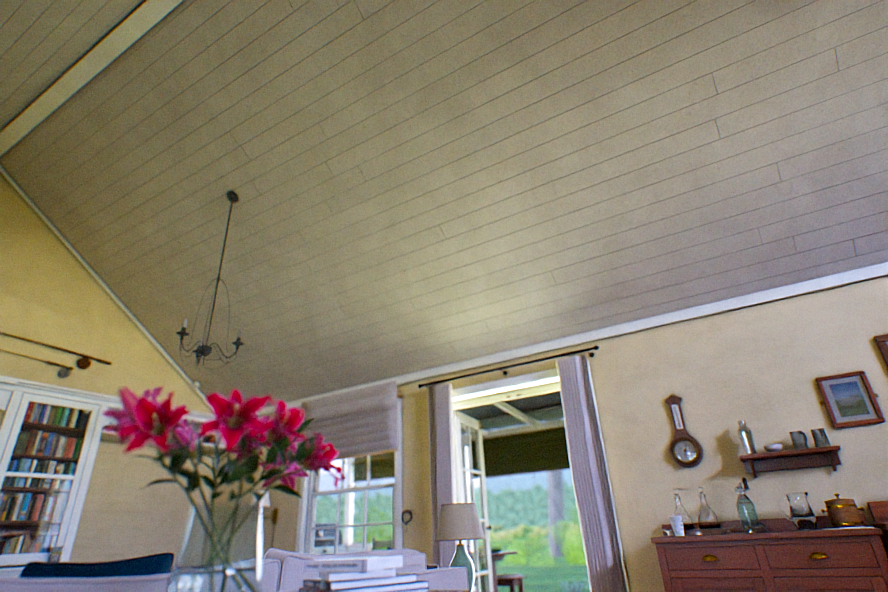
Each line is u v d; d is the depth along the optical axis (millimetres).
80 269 5338
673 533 3147
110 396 4952
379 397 4999
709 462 3424
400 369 5002
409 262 4279
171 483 5553
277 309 5004
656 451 3619
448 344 4659
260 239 4575
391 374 5074
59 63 3927
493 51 3225
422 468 4571
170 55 3832
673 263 3669
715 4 2799
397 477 4656
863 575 2529
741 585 2764
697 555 2915
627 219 3584
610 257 3773
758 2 2746
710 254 3562
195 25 3653
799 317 3454
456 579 2516
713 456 3425
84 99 4258
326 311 4842
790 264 3454
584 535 3542
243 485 5700
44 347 4868
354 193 4058
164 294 5330
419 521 4397
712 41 2894
